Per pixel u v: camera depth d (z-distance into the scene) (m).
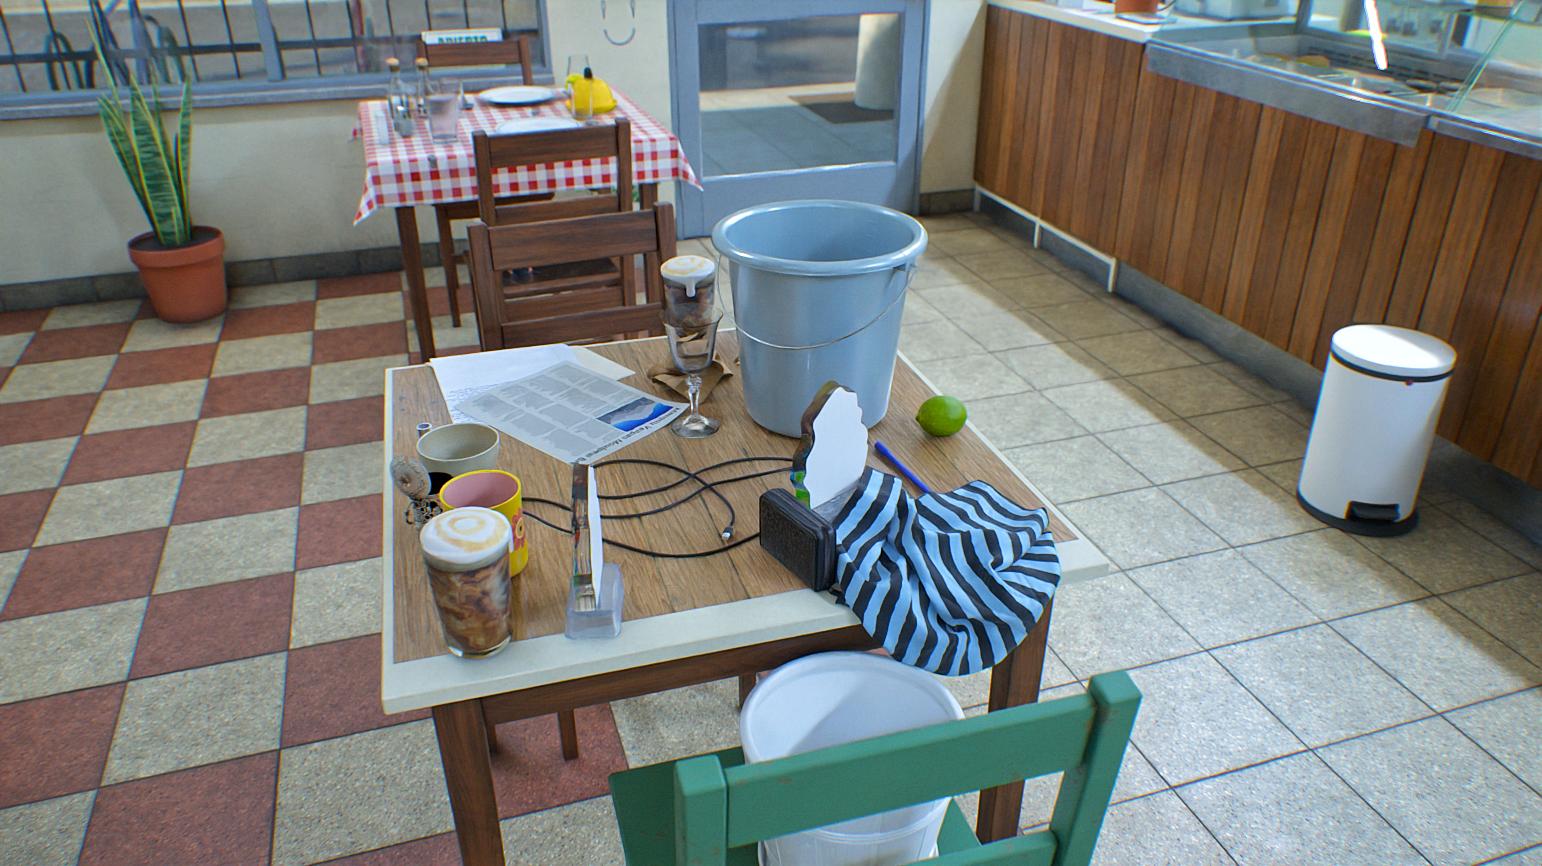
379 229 4.277
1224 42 3.765
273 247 4.185
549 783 1.992
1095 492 2.871
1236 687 2.211
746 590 1.235
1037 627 1.354
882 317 1.463
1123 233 3.976
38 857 1.850
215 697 2.194
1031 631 1.354
